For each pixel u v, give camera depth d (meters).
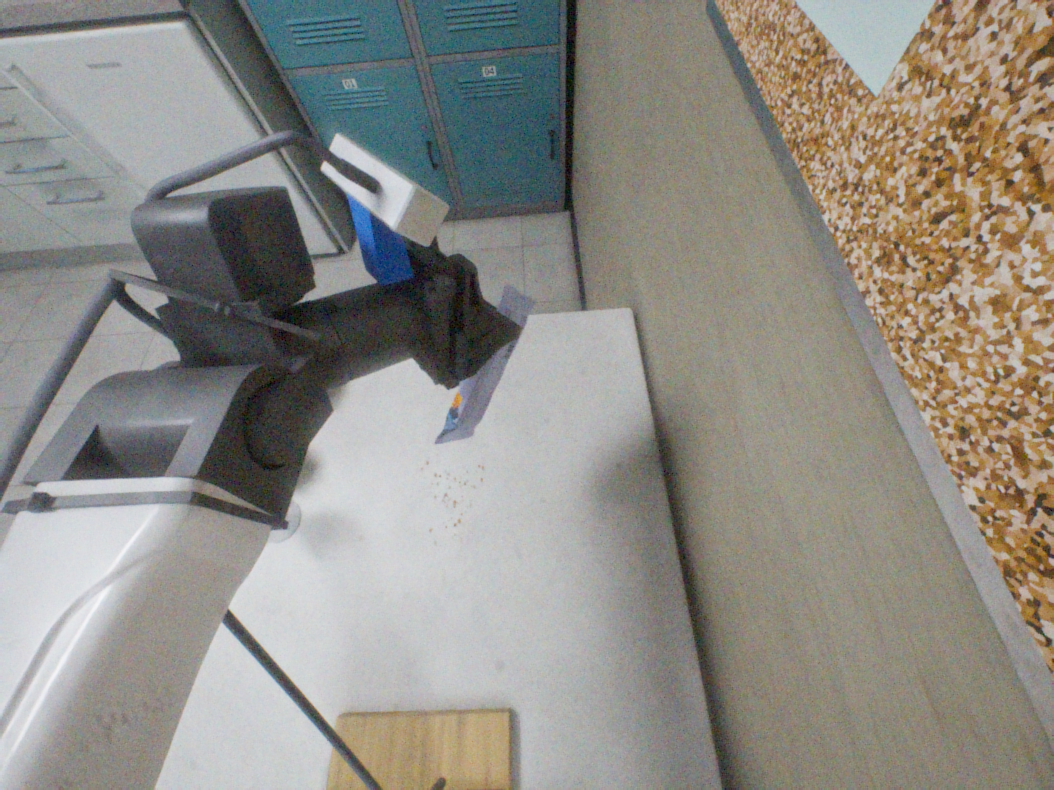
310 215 1.573
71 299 1.775
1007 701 0.155
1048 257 0.115
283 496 0.194
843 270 0.195
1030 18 0.115
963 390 0.141
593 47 0.960
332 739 0.269
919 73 0.149
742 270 0.333
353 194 0.225
